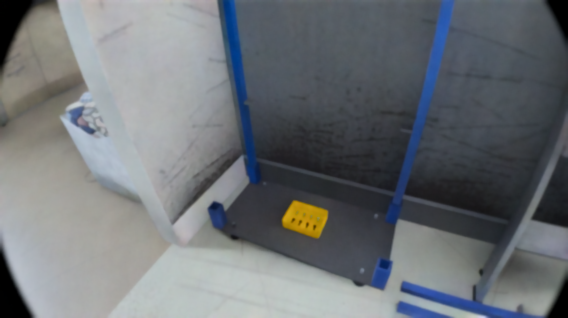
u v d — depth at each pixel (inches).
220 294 29.55
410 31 23.86
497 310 24.86
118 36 20.56
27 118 73.61
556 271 27.86
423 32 23.42
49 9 74.00
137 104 23.99
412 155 27.93
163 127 27.54
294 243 32.71
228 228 34.98
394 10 23.42
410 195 34.39
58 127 66.25
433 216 34.56
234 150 41.19
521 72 21.40
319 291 29.49
